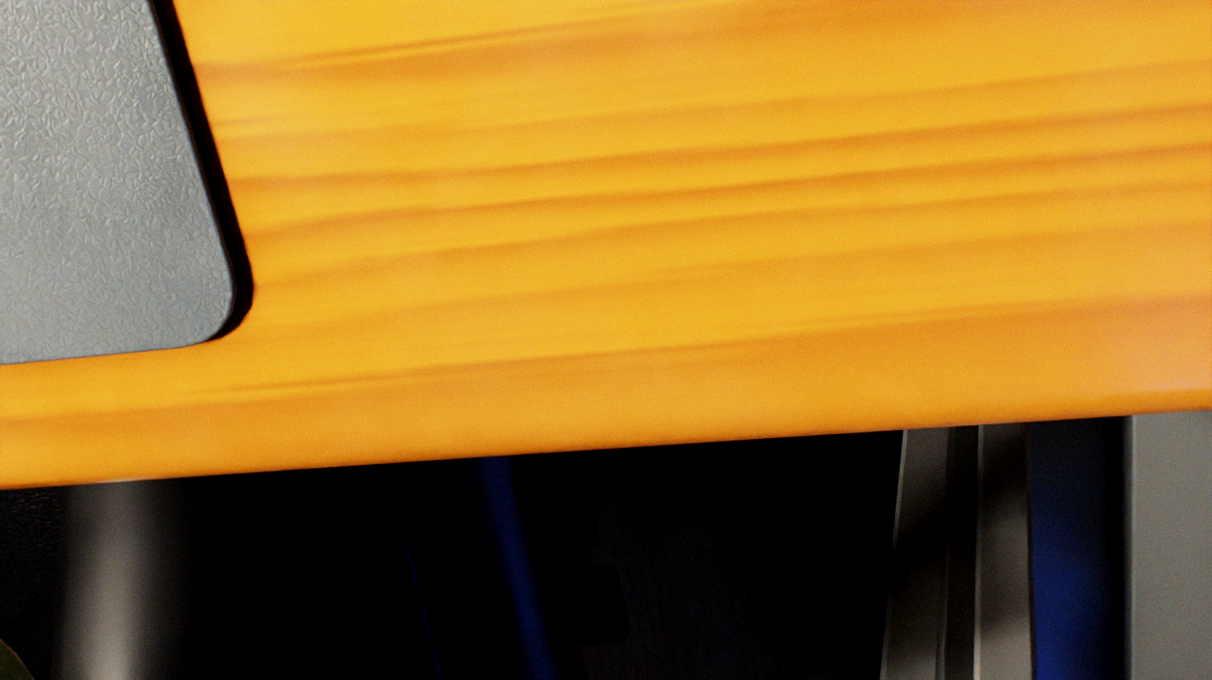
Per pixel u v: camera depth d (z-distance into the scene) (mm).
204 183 273
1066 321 259
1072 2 240
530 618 592
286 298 282
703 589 1194
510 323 277
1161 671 860
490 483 572
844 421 274
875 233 259
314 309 282
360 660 556
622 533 1188
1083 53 242
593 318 273
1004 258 257
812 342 268
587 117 260
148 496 371
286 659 536
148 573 368
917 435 592
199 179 273
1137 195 249
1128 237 252
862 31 247
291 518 528
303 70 265
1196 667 856
